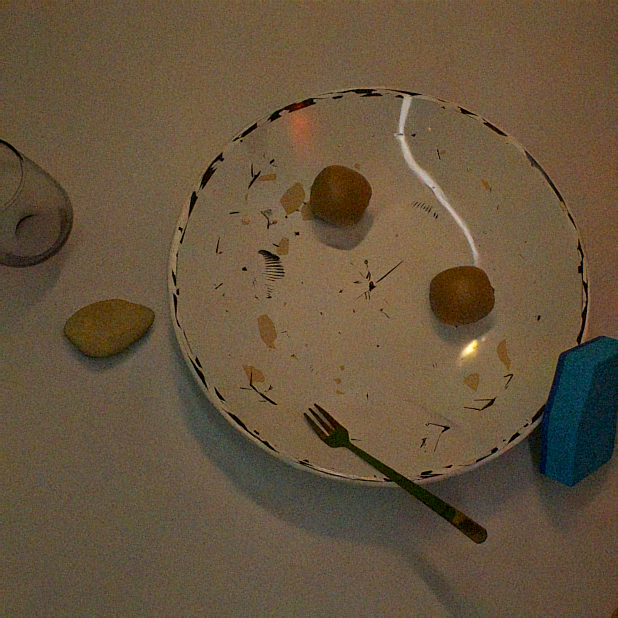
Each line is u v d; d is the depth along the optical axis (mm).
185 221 511
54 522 506
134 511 509
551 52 624
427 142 552
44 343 543
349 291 544
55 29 623
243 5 633
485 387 503
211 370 485
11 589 493
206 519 508
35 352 541
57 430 524
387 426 495
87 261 562
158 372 538
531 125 603
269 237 544
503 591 498
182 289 499
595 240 574
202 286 510
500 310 527
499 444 469
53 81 608
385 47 623
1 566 497
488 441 473
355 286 545
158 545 503
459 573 501
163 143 593
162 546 503
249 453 522
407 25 630
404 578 499
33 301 552
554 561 504
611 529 511
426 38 626
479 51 623
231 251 530
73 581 495
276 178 547
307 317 533
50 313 550
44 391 532
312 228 553
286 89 609
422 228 555
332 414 499
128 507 510
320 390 509
